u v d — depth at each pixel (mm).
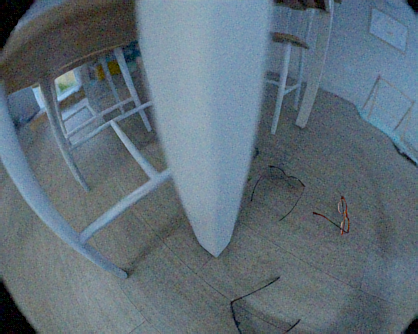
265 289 256
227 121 75
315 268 275
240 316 212
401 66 555
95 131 356
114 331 136
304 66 1605
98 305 175
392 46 503
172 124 86
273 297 239
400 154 660
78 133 731
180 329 183
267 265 298
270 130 702
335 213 383
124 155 563
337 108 1091
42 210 83
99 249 288
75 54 146
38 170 471
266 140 641
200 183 107
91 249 164
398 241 241
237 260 310
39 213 79
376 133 848
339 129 783
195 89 57
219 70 51
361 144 682
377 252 251
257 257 314
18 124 1385
